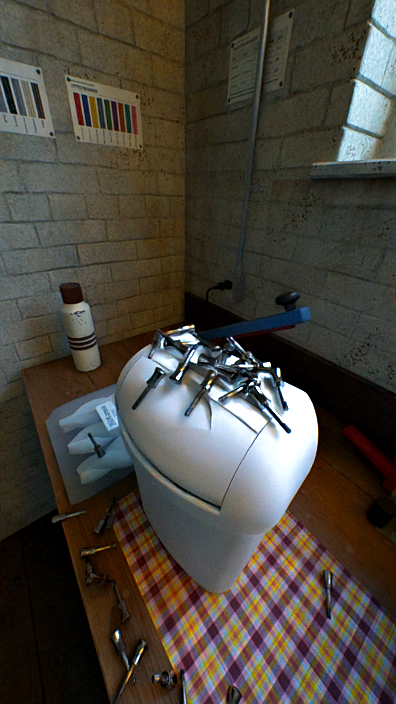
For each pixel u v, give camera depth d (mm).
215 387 287
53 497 1261
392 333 579
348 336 660
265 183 720
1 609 987
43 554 1139
